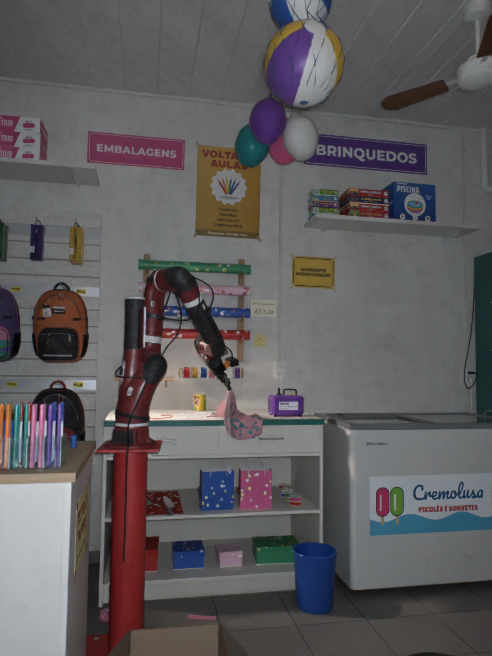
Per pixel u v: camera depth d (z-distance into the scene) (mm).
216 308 3231
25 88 3168
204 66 2993
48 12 2546
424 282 3590
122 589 2021
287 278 3405
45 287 3090
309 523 2911
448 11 2502
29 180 3125
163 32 2689
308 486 2945
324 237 3472
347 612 2493
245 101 3387
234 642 1856
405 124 3634
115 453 2083
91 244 3167
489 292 3440
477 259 3574
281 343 3369
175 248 3278
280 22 1981
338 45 1867
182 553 2716
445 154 3686
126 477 1964
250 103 3413
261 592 2699
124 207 3234
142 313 2057
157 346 2332
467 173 3709
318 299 3436
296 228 3439
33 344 2927
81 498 1569
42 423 1398
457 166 3698
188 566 2721
